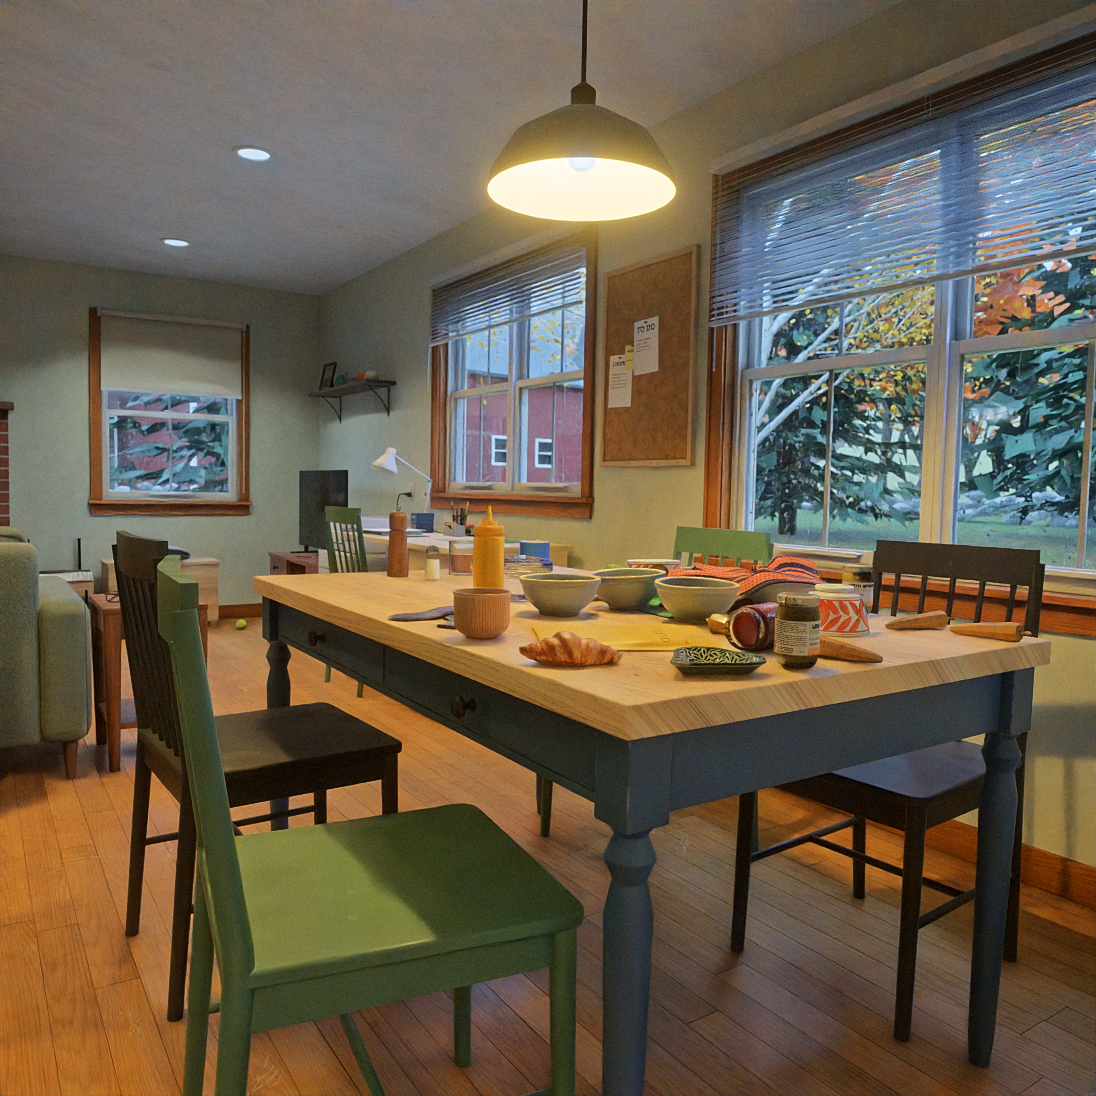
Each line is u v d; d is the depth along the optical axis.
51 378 5.675
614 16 2.609
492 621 1.334
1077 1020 1.633
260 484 6.465
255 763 1.656
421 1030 1.582
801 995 1.716
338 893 1.134
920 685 1.246
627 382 3.543
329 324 6.453
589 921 2.005
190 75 3.030
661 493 3.406
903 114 2.473
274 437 6.498
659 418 3.386
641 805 0.996
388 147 3.675
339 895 1.128
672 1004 1.680
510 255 4.196
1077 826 2.129
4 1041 1.505
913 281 2.377
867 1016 1.646
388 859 1.243
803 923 2.010
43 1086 1.395
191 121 3.425
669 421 3.338
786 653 1.166
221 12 2.614
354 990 0.999
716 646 1.293
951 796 1.597
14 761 3.032
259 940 1.010
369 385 5.495
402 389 5.395
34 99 3.223
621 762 0.993
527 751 1.199
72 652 2.798
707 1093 1.426
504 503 4.368
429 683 1.450
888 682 1.204
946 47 2.370
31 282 5.573
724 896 2.142
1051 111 2.082
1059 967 1.823
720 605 1.528
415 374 5.235
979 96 2.305
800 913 2.058
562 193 1.929
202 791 0.911
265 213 4.603
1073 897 2.127
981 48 2.204
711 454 3.154
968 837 2.358
